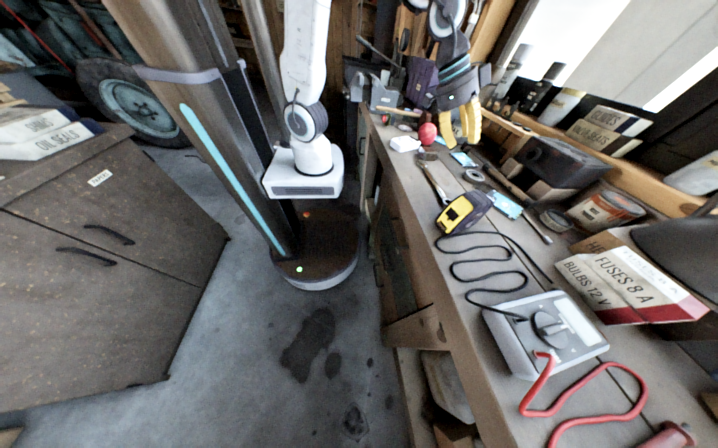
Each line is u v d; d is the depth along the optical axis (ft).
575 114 1.767
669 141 1.275
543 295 0.765
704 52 2.049
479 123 1.151
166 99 0.946
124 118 4.650
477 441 1.518
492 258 0.973
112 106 4.403
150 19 0.741
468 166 1.748
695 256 0.737
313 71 1.150
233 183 1.478
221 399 2.172
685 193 1.085
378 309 3.249
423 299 1.321
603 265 0.825
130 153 1.871
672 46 1.933
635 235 0.948
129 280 1.810
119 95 4.372
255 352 2.544
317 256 2.925
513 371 0.606
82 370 1.429
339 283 3.189
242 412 2.129
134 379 1.792
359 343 2.838
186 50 0.864
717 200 0.761
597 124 1.468
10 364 1.106
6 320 1.103
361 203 4.630
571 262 0.950
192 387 2.197
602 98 1.569
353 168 6.226
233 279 3.182
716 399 0.625
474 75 0.983
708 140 1.104
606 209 1.154
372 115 2.442
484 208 0.933
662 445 0.517
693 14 1.785
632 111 1.405
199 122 1.067
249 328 2.728
